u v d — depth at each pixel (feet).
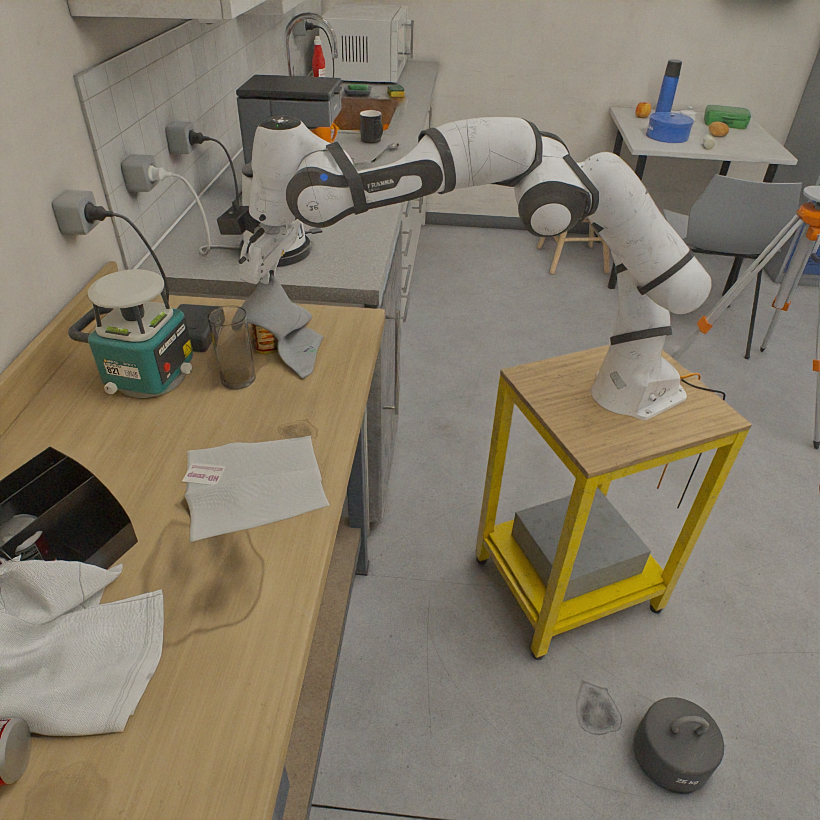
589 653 5.989
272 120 3.613
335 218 3.596
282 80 5.925
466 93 11.523
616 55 10.907
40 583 2.702
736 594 6.510
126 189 5.032
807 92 10.814
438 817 4.910
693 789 5.034
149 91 5.256
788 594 6.517
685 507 7.403
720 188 8.349
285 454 3.694
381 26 9.444
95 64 4.509
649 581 6.029
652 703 5.630
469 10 10.698
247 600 2.957
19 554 2.778
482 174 3.588
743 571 6.729
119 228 4.977
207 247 5.344
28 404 3.986
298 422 3.911
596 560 5.796
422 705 5.583
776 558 6.865
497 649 6.004
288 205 3.602
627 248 3.986
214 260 5.413
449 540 6.974
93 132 4.512
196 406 4.005
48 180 4.108
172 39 5.575
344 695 5.637
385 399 6.290
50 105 4.058
